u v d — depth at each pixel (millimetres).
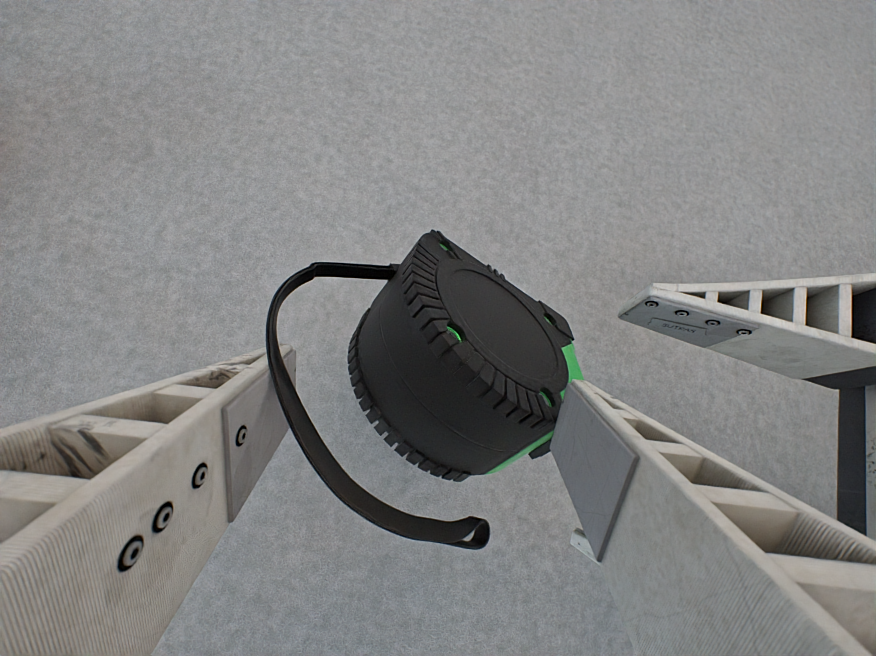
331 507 179
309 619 167
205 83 219
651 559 57
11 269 178
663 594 54
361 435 189
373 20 252
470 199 233
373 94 238
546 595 187
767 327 111
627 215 252
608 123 268
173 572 53
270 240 204
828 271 273
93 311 180
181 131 209
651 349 231
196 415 55
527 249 232
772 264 265
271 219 207
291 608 167
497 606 182
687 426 224
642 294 119
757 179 282
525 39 273
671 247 253
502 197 238
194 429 54
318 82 233
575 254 238
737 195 275
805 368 125
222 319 190
